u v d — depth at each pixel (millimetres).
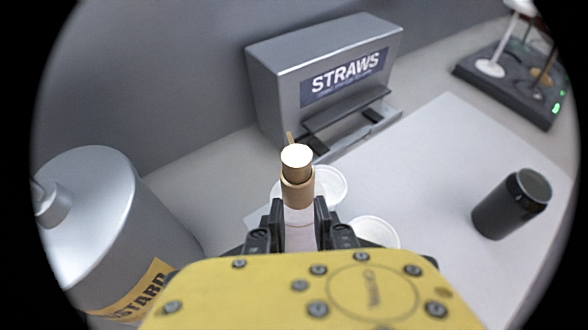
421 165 436
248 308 62
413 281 72
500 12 970
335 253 92
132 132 356
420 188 405
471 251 334
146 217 200
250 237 119
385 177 420
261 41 396
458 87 598
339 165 436
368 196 396
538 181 291
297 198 204
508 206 285
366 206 384
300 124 410
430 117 520
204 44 342
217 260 90
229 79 406
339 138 472
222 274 80
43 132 264
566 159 445
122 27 261
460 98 568
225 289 71
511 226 296
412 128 498
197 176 422
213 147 465
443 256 331
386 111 524
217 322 58
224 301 66
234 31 357
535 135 491
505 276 307
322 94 394
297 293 68
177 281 77
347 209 381
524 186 313
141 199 198
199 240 349
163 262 221
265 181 415
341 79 399
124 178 190
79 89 270
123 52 280
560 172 422
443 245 342
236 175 423
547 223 354
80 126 298
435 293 68
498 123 512
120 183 186
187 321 58
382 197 394
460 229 357
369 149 461
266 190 404
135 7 257
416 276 74
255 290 70
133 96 324
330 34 390
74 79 259
